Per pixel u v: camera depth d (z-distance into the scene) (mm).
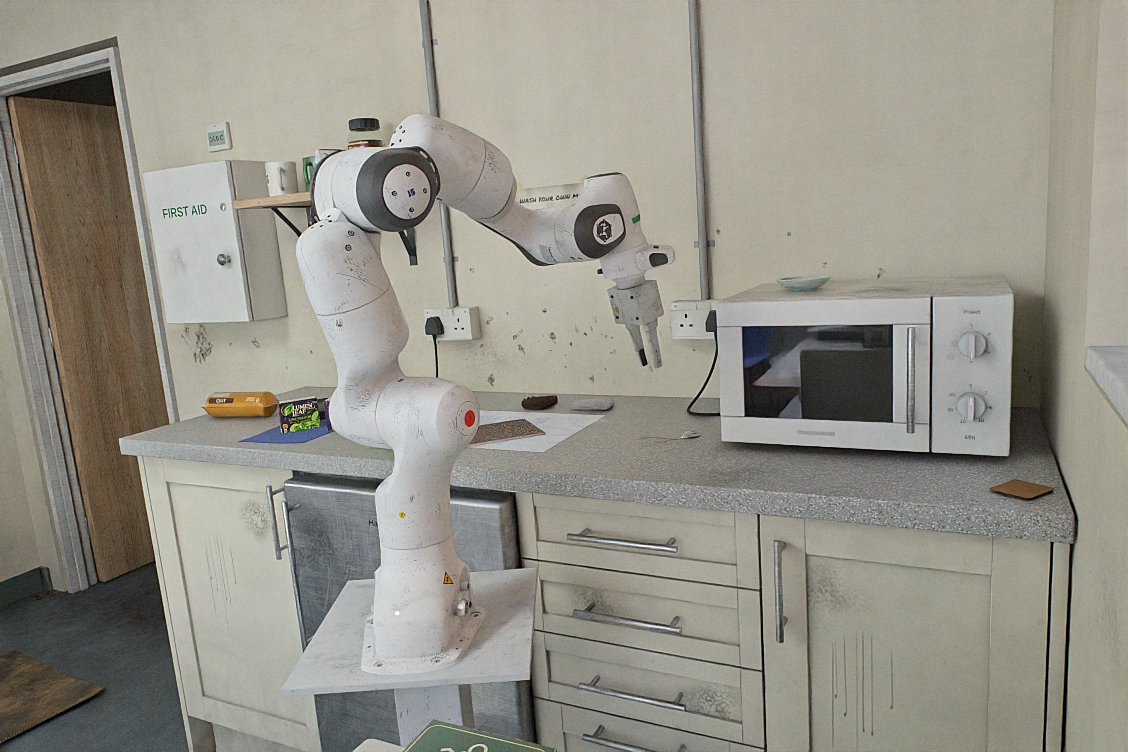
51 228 3123
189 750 2090
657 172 1823
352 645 1174
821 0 1603
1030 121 1484
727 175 1753
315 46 2186
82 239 3230
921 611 1183
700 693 1379
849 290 1416
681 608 1363
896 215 1617
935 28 1524
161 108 2498
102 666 2654
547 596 1485
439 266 2142
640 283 1404
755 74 1686
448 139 1081
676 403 1835
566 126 1901
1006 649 1132
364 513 1588
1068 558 1075
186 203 2314
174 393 2761
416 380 1132
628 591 1395
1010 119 1498
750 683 1323
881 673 1229
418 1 2015
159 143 2532
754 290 1554
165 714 2346
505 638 1161
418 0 2015
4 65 2805
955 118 1538
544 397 1916
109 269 3330
